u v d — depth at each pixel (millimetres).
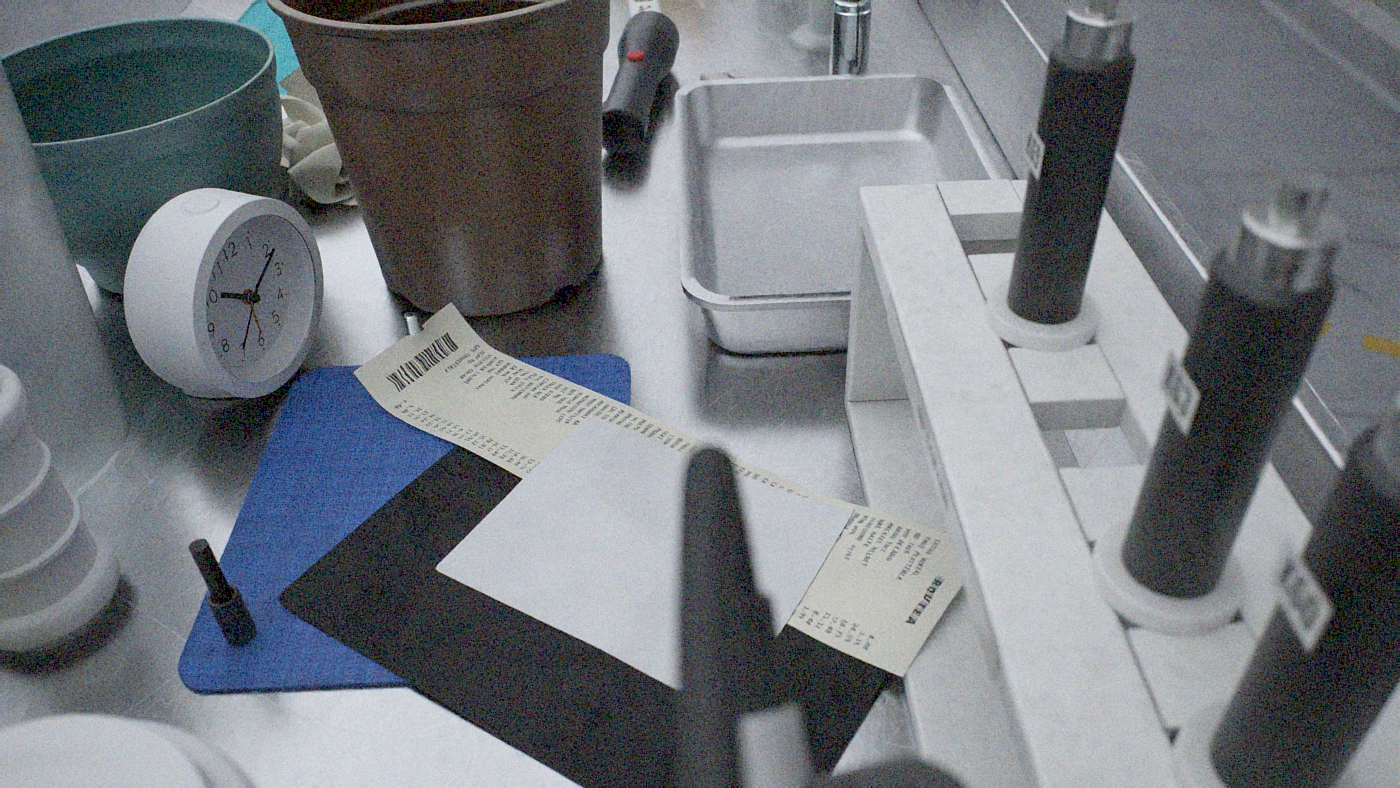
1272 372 204
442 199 496
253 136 537
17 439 352
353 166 507
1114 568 254
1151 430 301
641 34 743
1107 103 285
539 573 408
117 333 546
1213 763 212
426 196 496
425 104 458
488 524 428
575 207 534
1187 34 3142
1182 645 243
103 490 455
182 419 491
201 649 385
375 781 345
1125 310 346
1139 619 247
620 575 406
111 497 452
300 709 367
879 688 367
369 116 473
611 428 471
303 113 686
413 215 506
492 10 573
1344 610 170
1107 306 348
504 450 462
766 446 465
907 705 362
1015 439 300
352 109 475
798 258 580
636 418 478
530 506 436
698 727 112
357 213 636
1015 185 413
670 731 356
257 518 437
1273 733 193
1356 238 2239
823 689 367
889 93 674
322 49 453
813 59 797
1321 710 183
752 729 137
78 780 207
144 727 214
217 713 366
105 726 214
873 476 437
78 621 386
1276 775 197
